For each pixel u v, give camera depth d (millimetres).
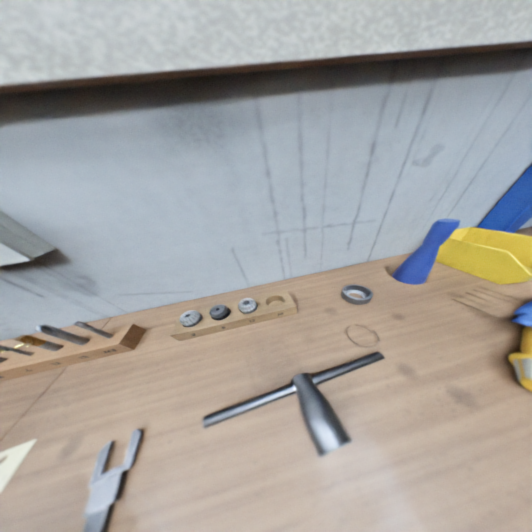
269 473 127
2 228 182
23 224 200
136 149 174
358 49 144
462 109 213
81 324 214
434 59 174
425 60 174
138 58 124
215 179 210
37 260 233
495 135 248
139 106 154
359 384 171
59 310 306
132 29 115
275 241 300
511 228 353
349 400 160
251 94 164
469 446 125
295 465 129
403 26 140
